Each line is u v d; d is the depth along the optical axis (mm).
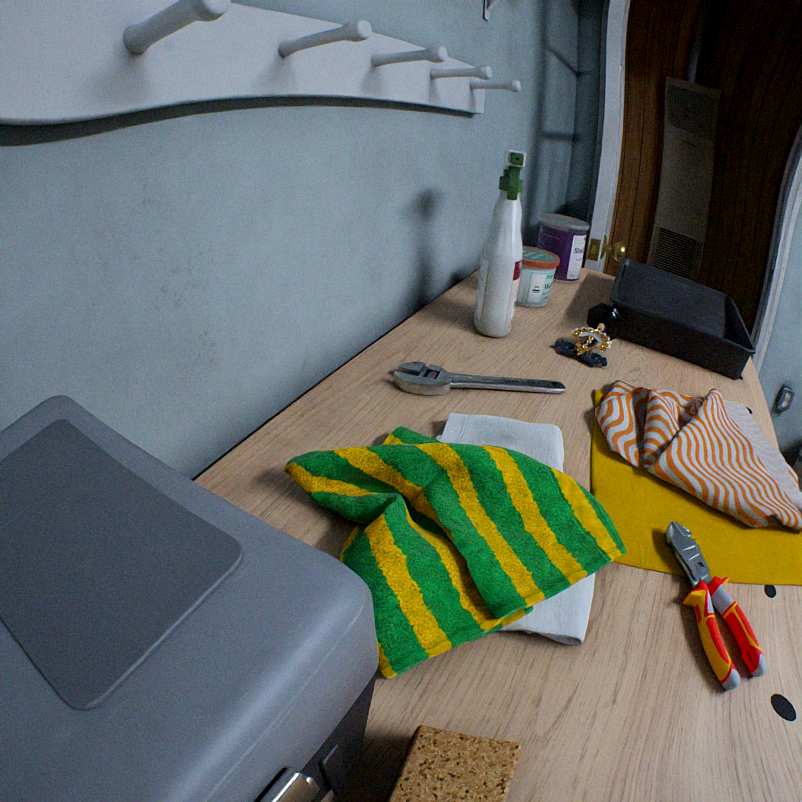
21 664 88
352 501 380
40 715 80
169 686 97
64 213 228
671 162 2305
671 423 498
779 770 197
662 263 2705
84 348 285
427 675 282
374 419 515
